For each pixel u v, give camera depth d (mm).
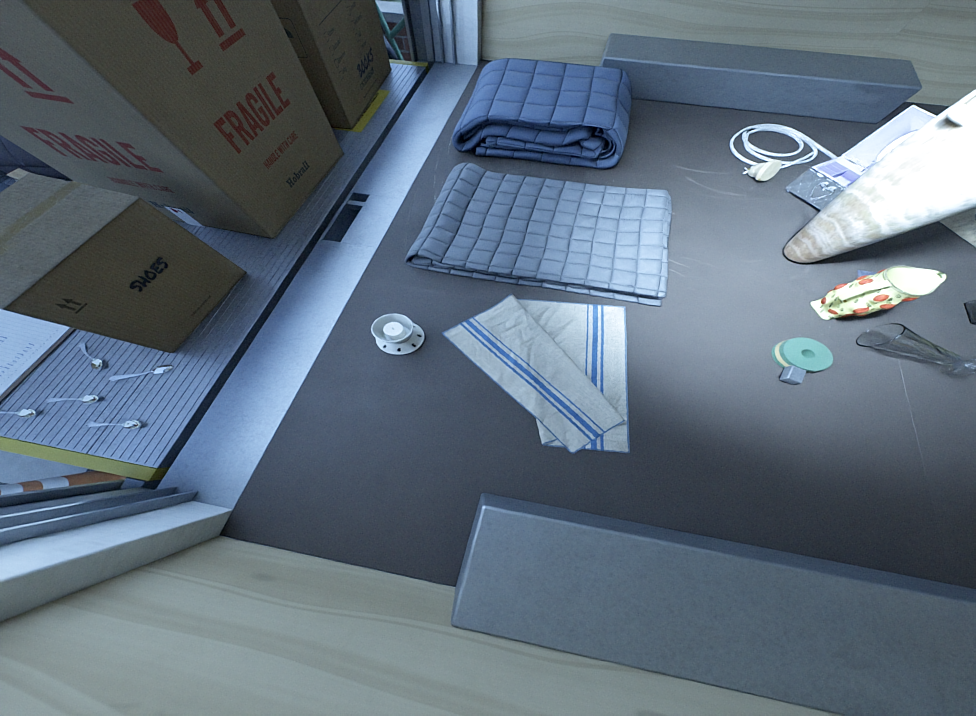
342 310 651
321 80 761
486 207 740
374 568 472
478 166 784
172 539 409
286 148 674
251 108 577
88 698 217
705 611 373
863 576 409
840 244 596
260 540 487
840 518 500
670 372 597
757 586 383
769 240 726
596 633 365
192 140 508
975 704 341
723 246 718
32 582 280
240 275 676
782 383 589
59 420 561
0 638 250
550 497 511
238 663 267
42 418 562
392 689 269
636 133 878
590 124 709
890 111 859
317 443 544
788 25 828
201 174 545
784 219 751
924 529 494
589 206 742
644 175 811
